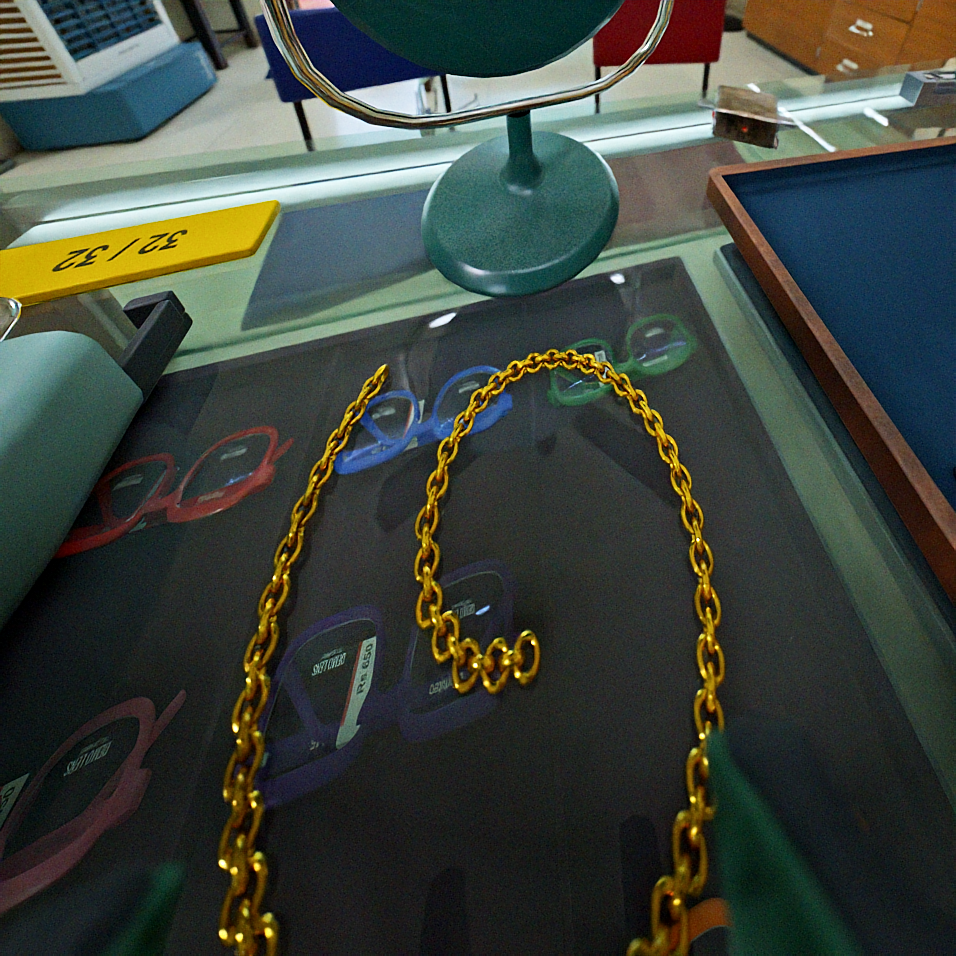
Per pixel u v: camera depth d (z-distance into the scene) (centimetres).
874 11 175.5
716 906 15.3
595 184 24.8
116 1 168.5
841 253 21.1
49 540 11.1
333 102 17.8
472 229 21.4
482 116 21.2
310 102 191.2
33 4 134.0
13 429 10.7
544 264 19.8
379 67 90.1
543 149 27.3
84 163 149.1
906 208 24.1
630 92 203.8
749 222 21.3
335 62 85.8
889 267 20.4
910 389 15.5
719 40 103.1
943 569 11.3
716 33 102.3
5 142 150.4
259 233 21.9
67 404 12.0
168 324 16.1
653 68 230.2
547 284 19.4
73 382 12.2
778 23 237.7
